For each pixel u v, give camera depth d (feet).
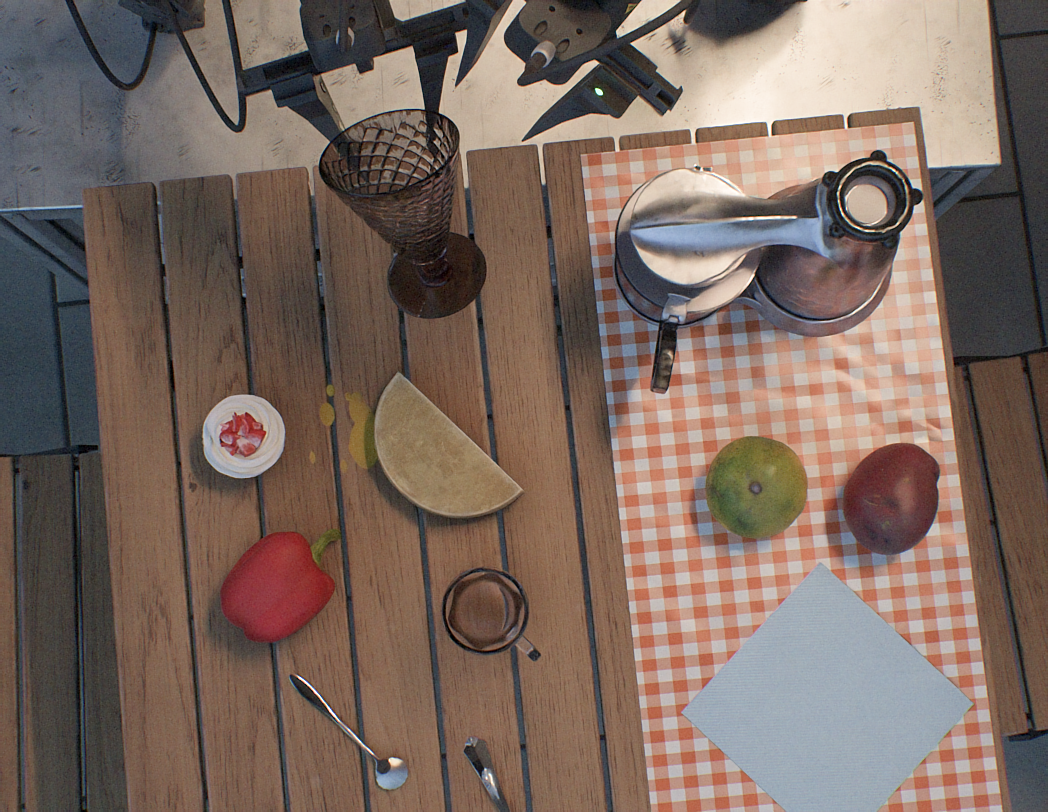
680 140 4.862
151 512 4.755
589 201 4.841
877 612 4.718
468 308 4.813
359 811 4.667
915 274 4.817
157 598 4.729
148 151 5.186
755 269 4.439
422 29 3.967
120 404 4.787
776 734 4.677
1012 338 7.234
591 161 4.853
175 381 4.795
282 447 4.667
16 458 6.063
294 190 4.850
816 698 4.687
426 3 5.234
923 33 5.222
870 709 4.684
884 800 4.658
